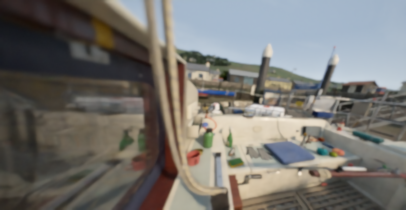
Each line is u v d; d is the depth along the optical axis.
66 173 0.175
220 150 0.842
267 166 0.853
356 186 1.117
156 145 0.469
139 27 0.199
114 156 0.263
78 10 0.152
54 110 0.155
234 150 1.032
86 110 0.195
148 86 0.371
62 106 0.163
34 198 0.145
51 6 0.128
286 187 0.952
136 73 0.306
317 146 1.271
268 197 0.885
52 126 0.155
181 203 0.440
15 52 0.120
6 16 0.115
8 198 0.125
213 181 0.558
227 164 0.832
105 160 0.241
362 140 1.155
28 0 0.112
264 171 0.822
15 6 0.106
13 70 0.120
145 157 0.395
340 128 1.429
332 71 5.386
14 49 0.119
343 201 0.913
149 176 0.432
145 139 0.384
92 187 0.218
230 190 0.538
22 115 0.129
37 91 0.139
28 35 0.127
